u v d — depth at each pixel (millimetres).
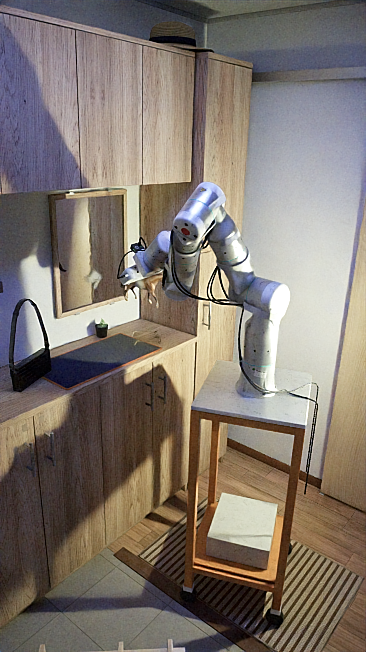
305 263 2497
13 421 1661
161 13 2240
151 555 2293
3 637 1887
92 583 2141
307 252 2474
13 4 1705
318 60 2196
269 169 2487
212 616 2003
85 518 2089
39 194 1980
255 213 2603
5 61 1403
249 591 2122
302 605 2063
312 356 2610
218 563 1988
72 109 1619
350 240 2320
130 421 2168
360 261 2272
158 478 2455
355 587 2155
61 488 1930
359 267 2282
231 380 1921
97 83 1670
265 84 2382
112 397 2036
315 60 2204
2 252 1915
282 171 2446
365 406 2444
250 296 1706
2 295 1962
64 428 1864
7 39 1392
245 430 3039
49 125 1567
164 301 2491
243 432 3053
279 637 1922
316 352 2589
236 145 2281
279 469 2938
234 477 2865
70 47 1555
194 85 2057
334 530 2487
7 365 2035
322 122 2258
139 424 2224
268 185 2514
